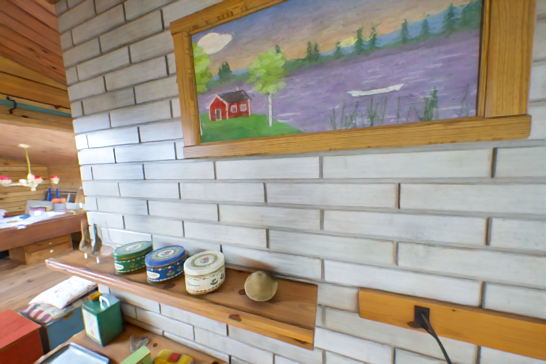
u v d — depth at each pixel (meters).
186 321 0.527
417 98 0.280
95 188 0.606
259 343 0.447
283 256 0.397
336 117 0.322
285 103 0.350
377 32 0.288
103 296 0.601
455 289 0.299
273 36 0.343
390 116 0.294
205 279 0.354
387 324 0.341
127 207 0.559
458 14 0.254
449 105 0.268
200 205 0.461
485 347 0.294
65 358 0.507
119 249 0.458
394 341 0.340
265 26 0.346
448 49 0.261
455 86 0.263
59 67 0.888
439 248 0.299
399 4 0.274
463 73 0.259
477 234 0.281
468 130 0.255
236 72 0.377
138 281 0.405
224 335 0.483
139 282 0.401
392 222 0.319
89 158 0.597
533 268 0.263
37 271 2.022
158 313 0.576
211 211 0.452
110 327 0.554
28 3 0.594
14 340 0.870
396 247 0.326
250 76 0.367
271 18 0.341
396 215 0.316
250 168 0.402
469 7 0.249
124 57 0.492
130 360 0.445
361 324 0.357
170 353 0.492
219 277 0.375
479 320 0.279
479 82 0.252
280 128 0.359
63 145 2.302
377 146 0.298
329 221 0.356
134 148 0.519
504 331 0.270
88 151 0.595
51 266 0.488
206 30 0.389
